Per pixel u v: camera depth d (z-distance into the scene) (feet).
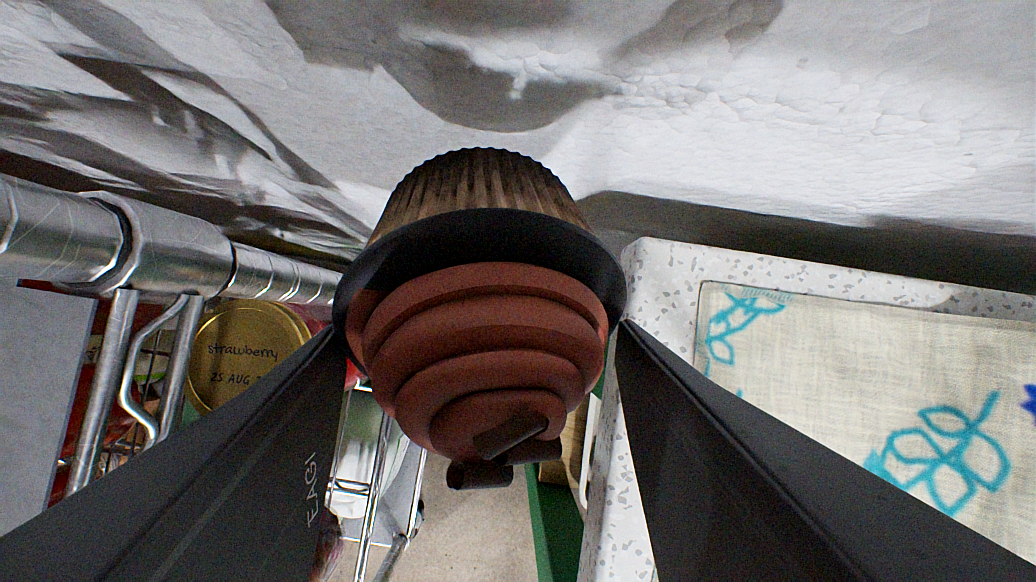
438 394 0.214
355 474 1.710
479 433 0.225
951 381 0.509
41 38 0.458
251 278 0.583
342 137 0.604
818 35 0.284
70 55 0.487
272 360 0.888
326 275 0.830
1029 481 0.469
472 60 0.375
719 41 0.303
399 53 0.383
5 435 0.370
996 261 0.687
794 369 0.521
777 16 0.274
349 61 0.407
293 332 0.886
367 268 0.230
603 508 0.521
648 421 0.257
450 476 0.246
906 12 0.255
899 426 0.512
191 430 0.183
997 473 0.479
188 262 0.447
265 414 0.199
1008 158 0.388
